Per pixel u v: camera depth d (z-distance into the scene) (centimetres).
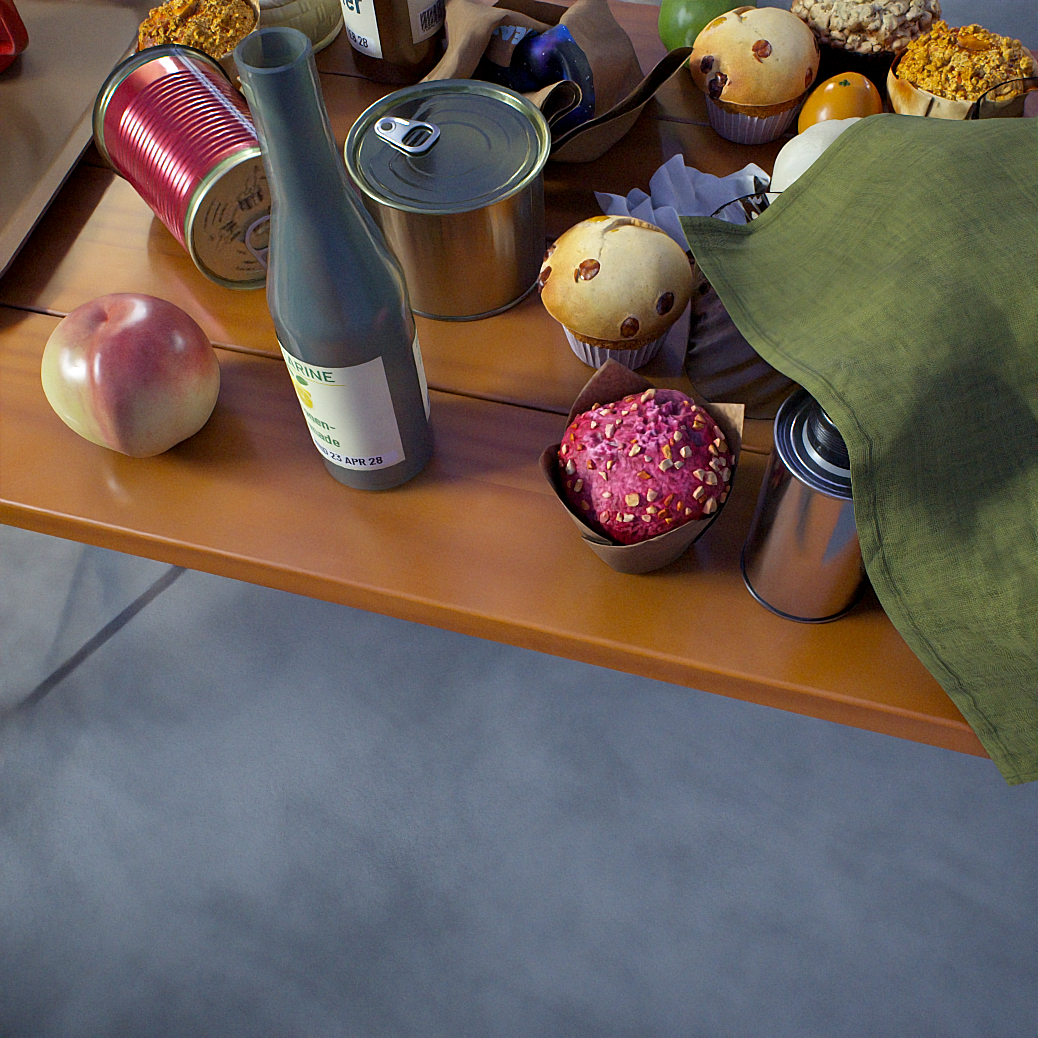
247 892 116.9
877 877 114.9
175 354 49.3
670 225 59.3
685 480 43.1
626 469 43.5
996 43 58.7
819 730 124.3
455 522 51.0
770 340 44.4
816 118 60.7
